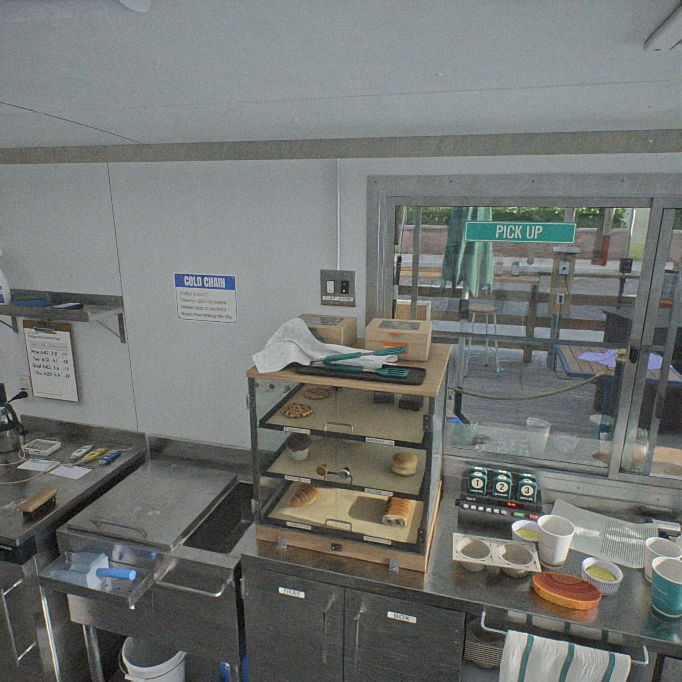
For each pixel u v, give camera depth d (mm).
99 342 1964
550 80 946
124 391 1992
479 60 838
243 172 1627
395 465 1382
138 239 1797
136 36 736
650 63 839
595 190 1366
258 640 1452
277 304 1713
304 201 1596
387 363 1311
